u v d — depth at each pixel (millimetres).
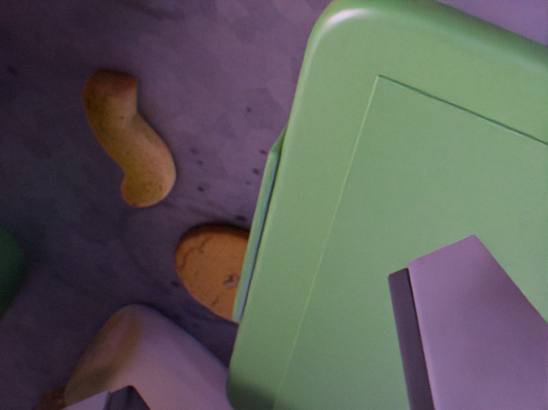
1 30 409
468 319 73
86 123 432
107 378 459
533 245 269
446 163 258
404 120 252
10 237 496
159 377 466
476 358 69
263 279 309
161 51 395
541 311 285
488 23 242
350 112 257
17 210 483
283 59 382
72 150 445
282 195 283
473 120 247
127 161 419
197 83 401
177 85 405
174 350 477
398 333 76
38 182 465
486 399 65
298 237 292
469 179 259
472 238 82
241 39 381
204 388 480
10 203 481
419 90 247
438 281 78
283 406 349
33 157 455
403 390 326
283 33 374
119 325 477
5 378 589
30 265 510
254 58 386
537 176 253
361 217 278
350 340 315
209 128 416
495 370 67
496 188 259
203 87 402
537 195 257
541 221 263
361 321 308
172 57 395
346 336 315
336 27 241
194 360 485
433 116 249
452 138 252
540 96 239
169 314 507
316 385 336
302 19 368
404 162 261
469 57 237
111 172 448
